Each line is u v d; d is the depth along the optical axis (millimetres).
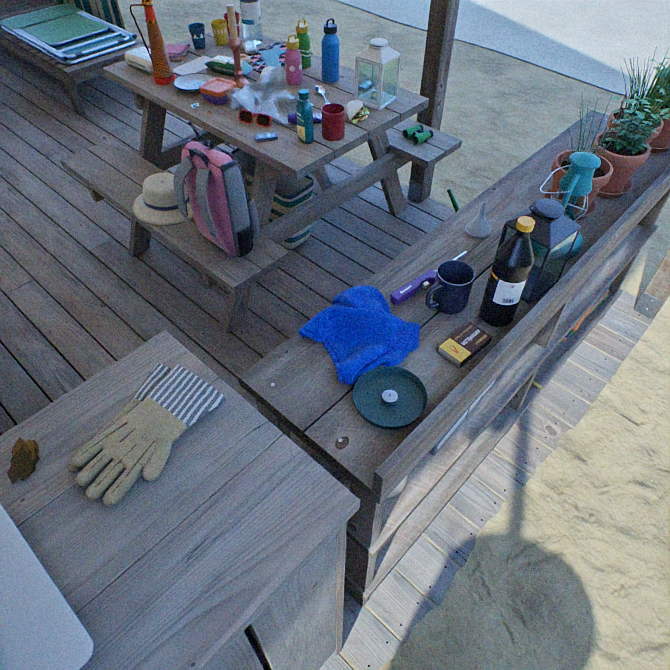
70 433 881
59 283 2468
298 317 2325
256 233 1898
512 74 4019
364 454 990
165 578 729
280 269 2553
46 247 2643
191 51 2391
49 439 874
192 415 878
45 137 3374
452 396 992
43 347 2210
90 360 2164
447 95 3778
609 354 2188
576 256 1369
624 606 1555
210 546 758
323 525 779
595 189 1394
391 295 1243
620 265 1818
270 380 1104
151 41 2051
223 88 2026
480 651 1477
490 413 1419
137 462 819
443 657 1467
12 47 3653
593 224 1459
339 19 4808
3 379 2099
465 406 1063
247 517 787
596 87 3872
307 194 2411
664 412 2003
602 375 2115
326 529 775
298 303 2383
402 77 3975
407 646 1482
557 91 3829
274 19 4803
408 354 1150
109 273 2515
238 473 838
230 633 684
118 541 763
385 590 1581
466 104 3689
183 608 704
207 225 1743
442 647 1484
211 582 726
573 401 2032
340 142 1851
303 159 1776
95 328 2280
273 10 4963
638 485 1805
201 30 2343
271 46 2418
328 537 780
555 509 1753
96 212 2838
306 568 780
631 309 2360
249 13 2333
